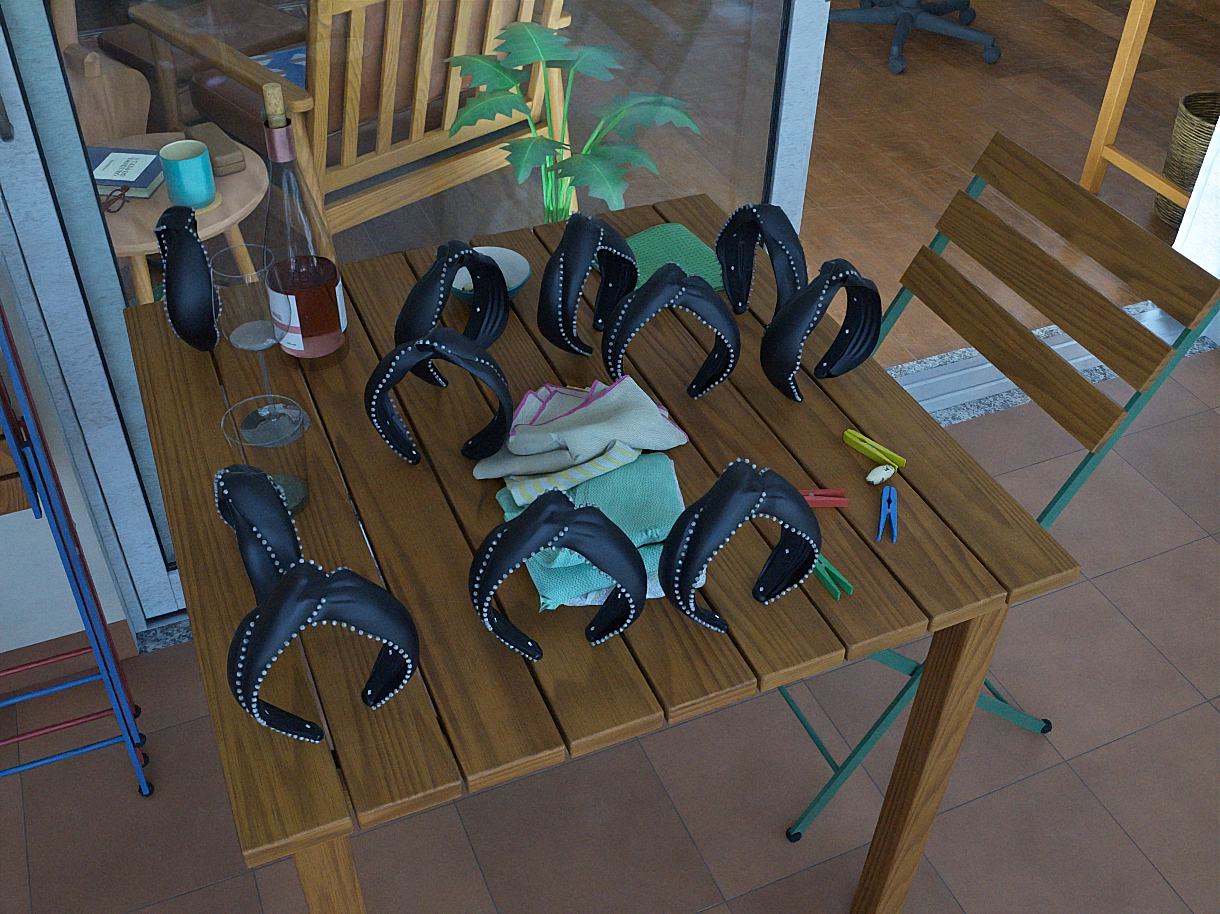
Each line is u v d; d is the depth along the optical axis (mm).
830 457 1253
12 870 1671
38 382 1608
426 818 1755
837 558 1139
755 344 1408
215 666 1024
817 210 3179
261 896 1653
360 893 1048
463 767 952
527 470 1169
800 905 1659
